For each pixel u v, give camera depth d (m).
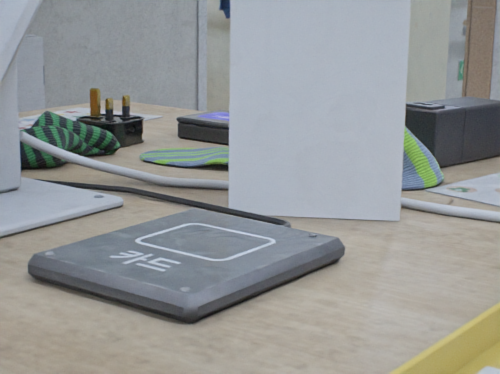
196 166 0.696
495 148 0.752
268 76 0.549
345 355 0.366
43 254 0.444
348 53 0.542
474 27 1.727
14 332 0.383
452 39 5.178
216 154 0.716
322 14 0.538
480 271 0.471
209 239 0.473
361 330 0.391
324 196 0.561
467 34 1.737
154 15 3.309
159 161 0.707
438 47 4.948
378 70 0.542
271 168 0.561
